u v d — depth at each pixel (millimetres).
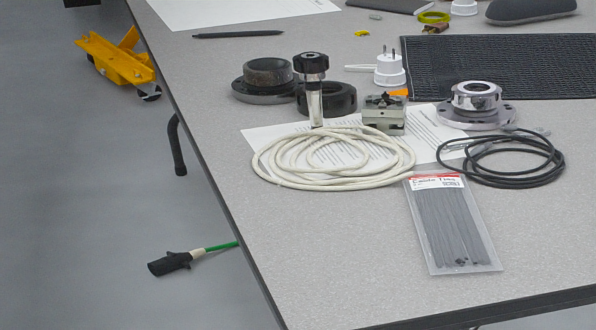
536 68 1413
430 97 1316
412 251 993
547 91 1341
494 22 1589
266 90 1299
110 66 2936
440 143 1204
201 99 1315
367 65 1405
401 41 1492
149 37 1521
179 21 1584
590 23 1590
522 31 1553
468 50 1472
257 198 1084
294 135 1195
